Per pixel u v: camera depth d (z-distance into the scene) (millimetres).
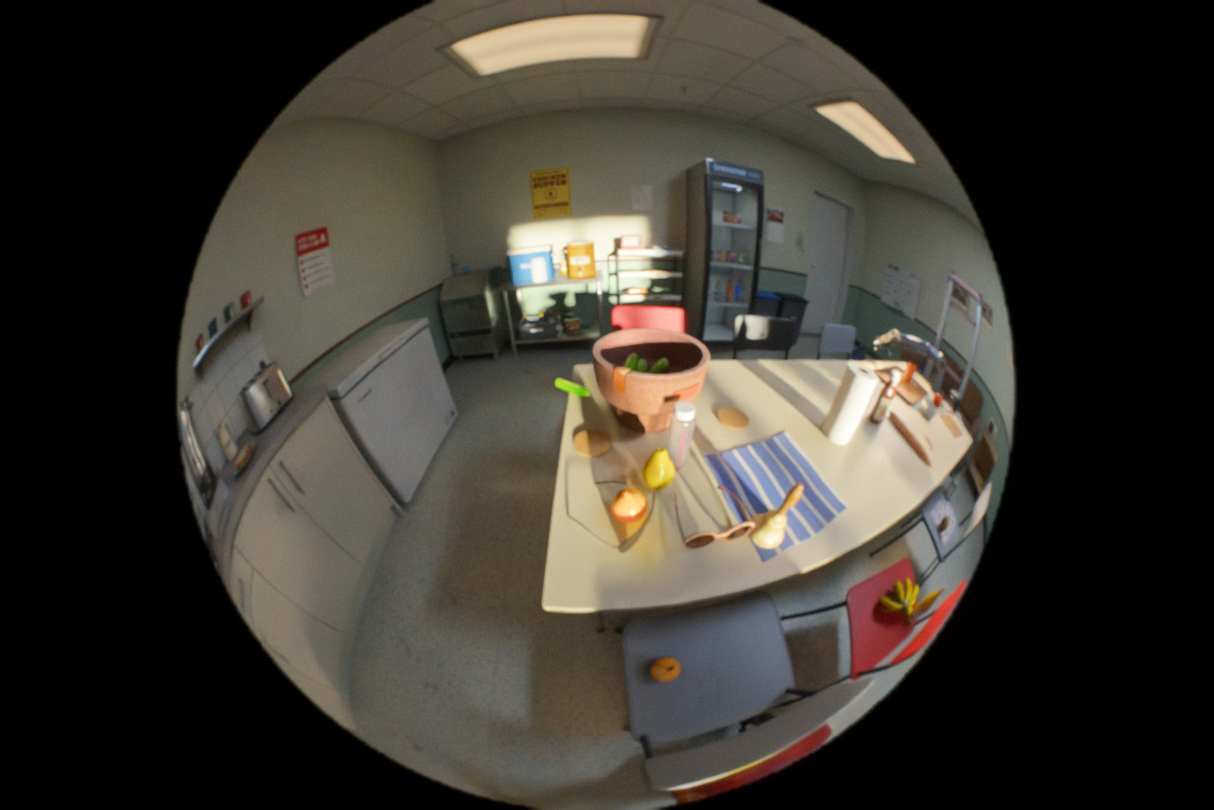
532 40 570
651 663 429
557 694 568
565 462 656
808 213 2241
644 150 2090
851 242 2335
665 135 1970
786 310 2659
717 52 584
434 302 2503
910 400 691
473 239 2606
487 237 2606
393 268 1784
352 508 850
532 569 1059
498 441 1803
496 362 2844
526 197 2384
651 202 2404
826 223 2372
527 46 633
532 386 2385
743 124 1738
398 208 1659
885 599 284
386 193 1440
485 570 1038
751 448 642
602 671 660
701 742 284
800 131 1370
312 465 663
